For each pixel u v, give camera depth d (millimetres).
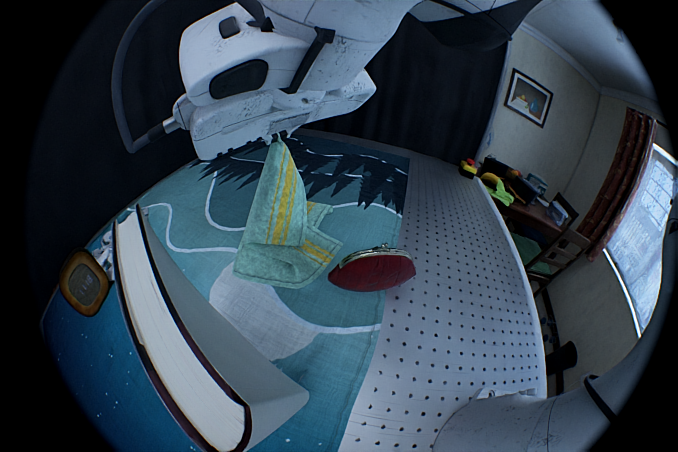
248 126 139
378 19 54
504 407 90
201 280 252
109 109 163
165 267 66
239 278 274
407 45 591
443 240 411
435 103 721
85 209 167
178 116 82
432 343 230
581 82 475
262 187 262
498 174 1117
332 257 335
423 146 868
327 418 141
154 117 355
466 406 142
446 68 599
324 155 695
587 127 685
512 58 805
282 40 58
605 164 541
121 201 314
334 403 158
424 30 516
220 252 305
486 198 629
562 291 953
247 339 203
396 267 247
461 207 540
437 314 269
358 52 75
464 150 806
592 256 620
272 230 286
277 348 204
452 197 580
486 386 163
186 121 93
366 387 179
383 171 645
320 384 176
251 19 51
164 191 420
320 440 116
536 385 133
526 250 1045
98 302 112
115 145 239
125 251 50
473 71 559
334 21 52
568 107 736
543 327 940
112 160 243
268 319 233
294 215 294
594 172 708
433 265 350
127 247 52
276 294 267
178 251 281
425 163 788
